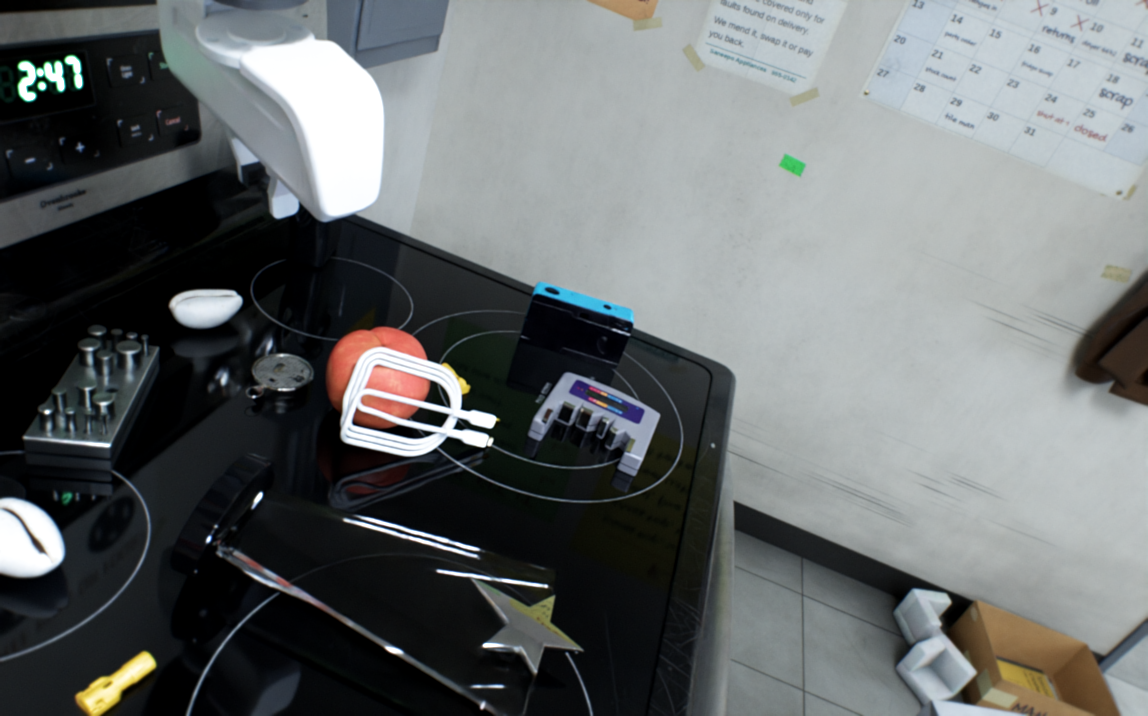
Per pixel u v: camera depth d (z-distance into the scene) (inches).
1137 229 63.51
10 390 20.57
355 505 20.99
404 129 69.60
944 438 77.00
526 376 28.94
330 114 14.55
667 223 74.10
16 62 18.86
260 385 23.17
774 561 86.45
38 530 16.20
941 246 68.35
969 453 77.05
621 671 19.09
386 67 61.09
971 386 73.71
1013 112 61.86
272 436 22.20
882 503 82.46
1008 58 60.19
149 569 17.42
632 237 75.72
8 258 21.50
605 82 69.37
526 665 17.42
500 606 18.31
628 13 66.05
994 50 60.19
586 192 74.78
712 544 24.15
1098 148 61.46
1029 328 69.67
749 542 87.92
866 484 81.87
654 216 74.12
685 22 65.24
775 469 83.99
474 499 22.62
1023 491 77.44
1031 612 84.00
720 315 77.16
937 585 85.50
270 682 16.10
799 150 67.73
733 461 84.93
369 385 22.12
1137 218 63.13
